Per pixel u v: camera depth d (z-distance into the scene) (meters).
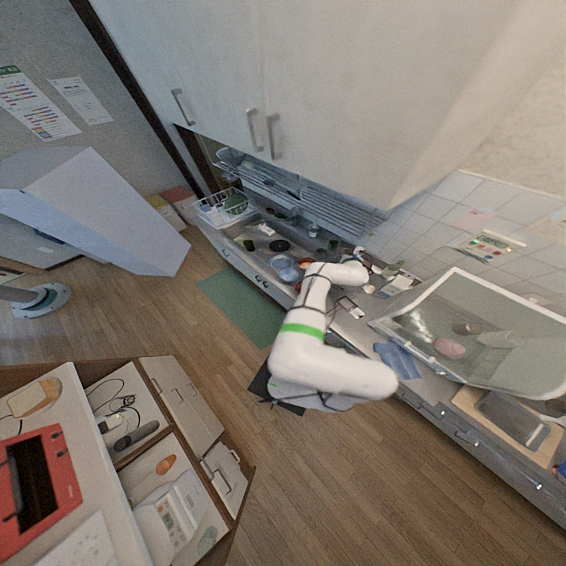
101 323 1.851
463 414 0.753
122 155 1.838
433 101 0.274
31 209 1.105
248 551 1.045
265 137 0.556
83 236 1.377
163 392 1.139
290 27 0.322
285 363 0.412
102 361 1.016
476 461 1.202
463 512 1.088
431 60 0.248
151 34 0.556
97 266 2.270
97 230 1.298
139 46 0.635
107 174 1.328
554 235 0.523
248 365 1.578
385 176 0.403
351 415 1.361
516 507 1.090
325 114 0.391
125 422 0.940
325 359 0.412
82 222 1.207
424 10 0.224
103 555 0.514
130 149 1.839
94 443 0.680
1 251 1.864
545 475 0.651
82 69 1.350
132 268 1.973
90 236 1.368
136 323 1.834
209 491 0.850
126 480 0.890
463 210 0.628
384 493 1.143
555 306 0.657
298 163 0.545
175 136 1.763
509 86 0.313
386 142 0.354
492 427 0.716
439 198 0.649
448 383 0.798
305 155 0.506
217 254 2.292
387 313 0.776
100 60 1.364
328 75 0.337
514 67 0.271
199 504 0.786
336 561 1.013
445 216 0.680
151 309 1.913
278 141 0.534
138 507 0.736
